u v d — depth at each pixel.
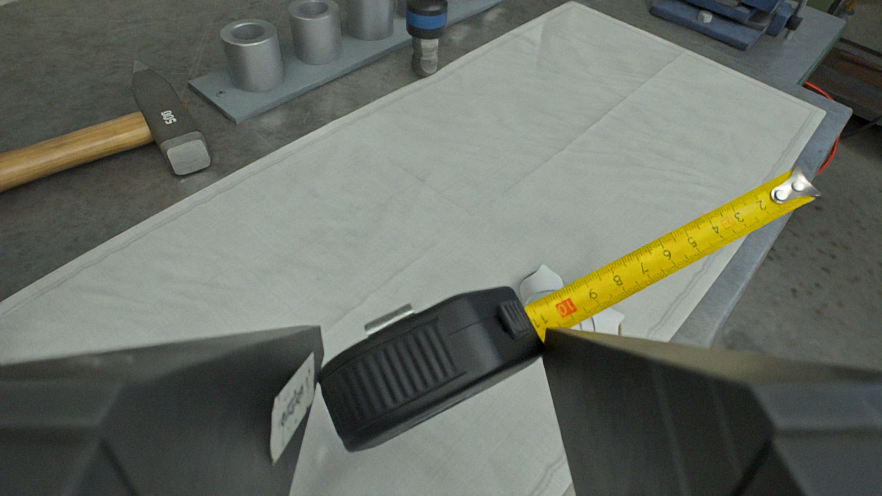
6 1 0.492
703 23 0.708
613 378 0.088
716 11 0.714
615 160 0.384
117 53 0.436
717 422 0.056
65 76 0.409
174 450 0.057
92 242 0.301
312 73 0.423
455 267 0.307
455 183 0.355
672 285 0.309
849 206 1.716
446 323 0.121
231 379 0.074
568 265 0.314
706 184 0.373
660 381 0.070
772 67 0.665
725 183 0.376
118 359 0.064
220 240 0.308
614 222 0.341
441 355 0.118
